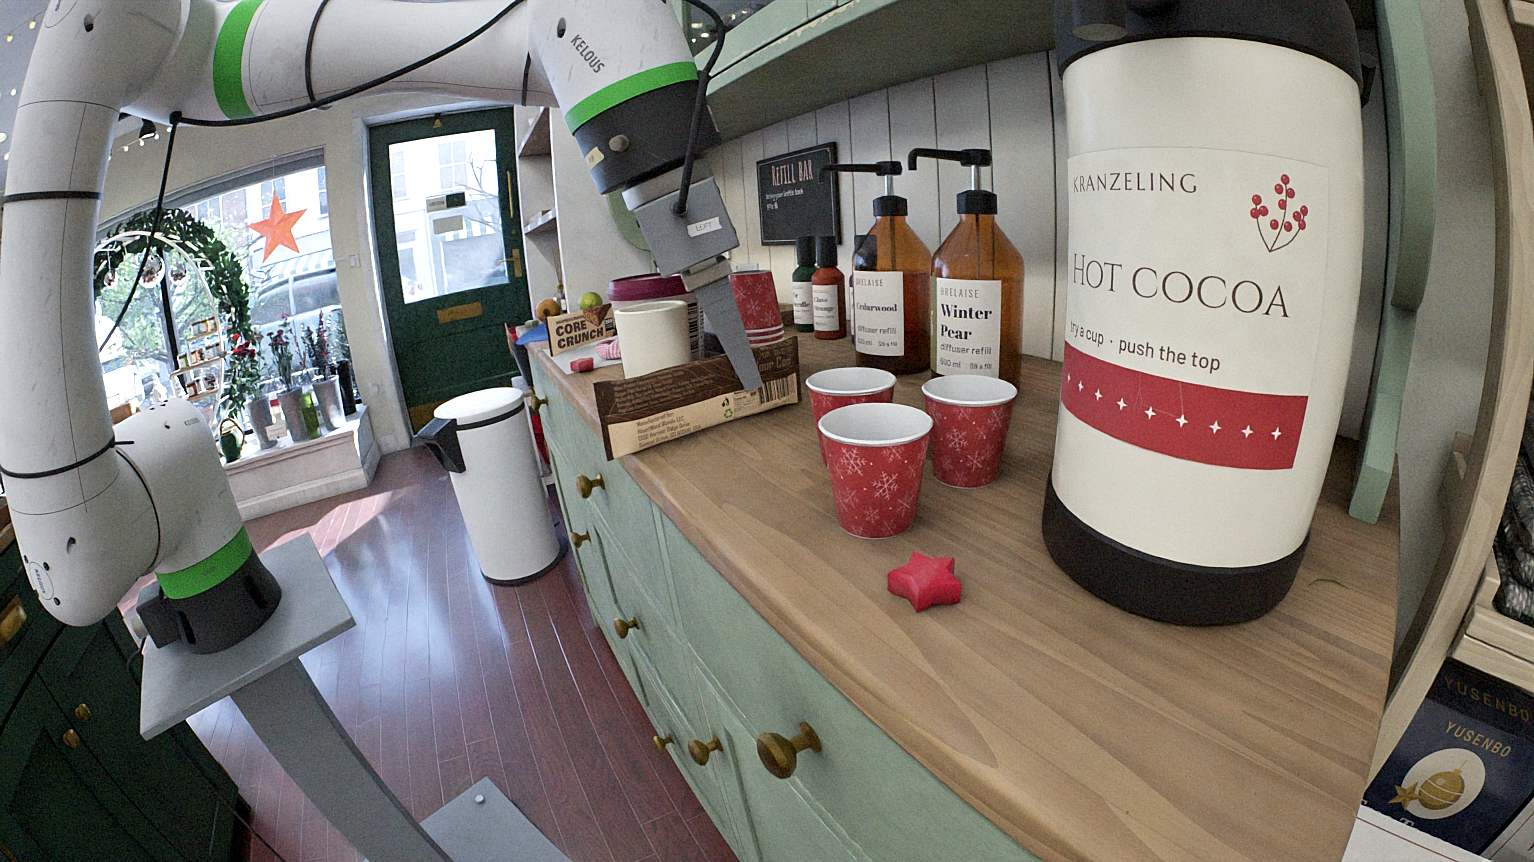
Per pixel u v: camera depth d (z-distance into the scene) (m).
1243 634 0.174
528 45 0.344
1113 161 0.170
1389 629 0.145
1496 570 0.120
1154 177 0.156
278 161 2.022
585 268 1.259
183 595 0.296
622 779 0.960
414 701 1.093
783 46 0.524
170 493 0.268
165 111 0.199
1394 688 0.162
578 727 1.090
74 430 0.143
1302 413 0.148
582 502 0.900
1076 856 0.113
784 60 0.553
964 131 0.617
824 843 0.341
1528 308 0.103
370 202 2.540
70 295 0.130
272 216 2.010
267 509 2.018
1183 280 0.158
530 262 1.889
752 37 0.566
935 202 0.690
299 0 0.245
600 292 1.297
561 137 1.133
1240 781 0.114
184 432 0.310
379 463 2.675
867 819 0.266
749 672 0.362
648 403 0.399
